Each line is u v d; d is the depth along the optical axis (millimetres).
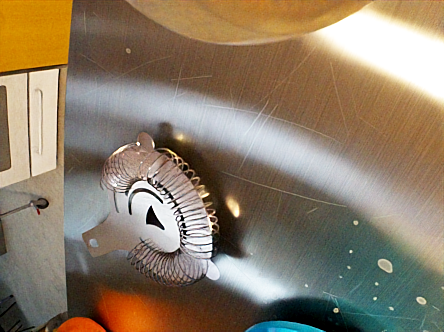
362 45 121
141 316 280
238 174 173
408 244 132
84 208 279
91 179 258
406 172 125
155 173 177
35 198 2674
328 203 149
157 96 190
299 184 154
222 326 219
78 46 220
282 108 148
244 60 152
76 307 369
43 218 2697
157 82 187
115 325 320
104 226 245
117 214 229
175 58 174
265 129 156
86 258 308
